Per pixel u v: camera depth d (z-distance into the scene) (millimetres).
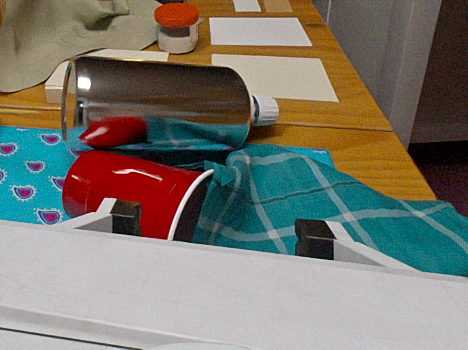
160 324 80
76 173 336
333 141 429
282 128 454
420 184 370
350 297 89
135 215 150
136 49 647
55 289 91
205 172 282
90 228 140
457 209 1179
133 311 84
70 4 727
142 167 313
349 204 333
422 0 706
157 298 88
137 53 593
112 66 374
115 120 352
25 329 82
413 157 1373
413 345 76
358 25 893
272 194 350
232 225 311
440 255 292
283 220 328
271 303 87
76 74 361
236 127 382
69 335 80
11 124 500
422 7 711
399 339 77
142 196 286
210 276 96
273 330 79
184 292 90
